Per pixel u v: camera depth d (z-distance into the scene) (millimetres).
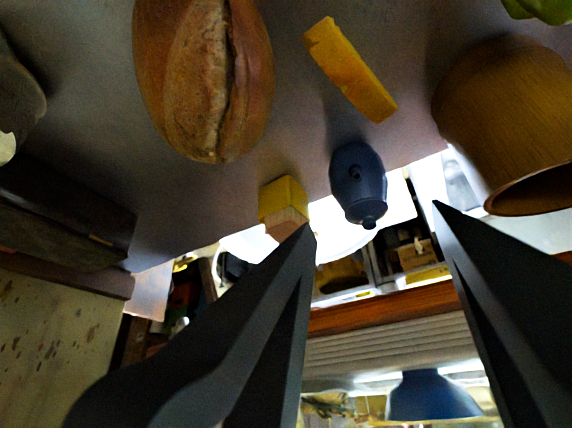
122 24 209
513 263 51
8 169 284
